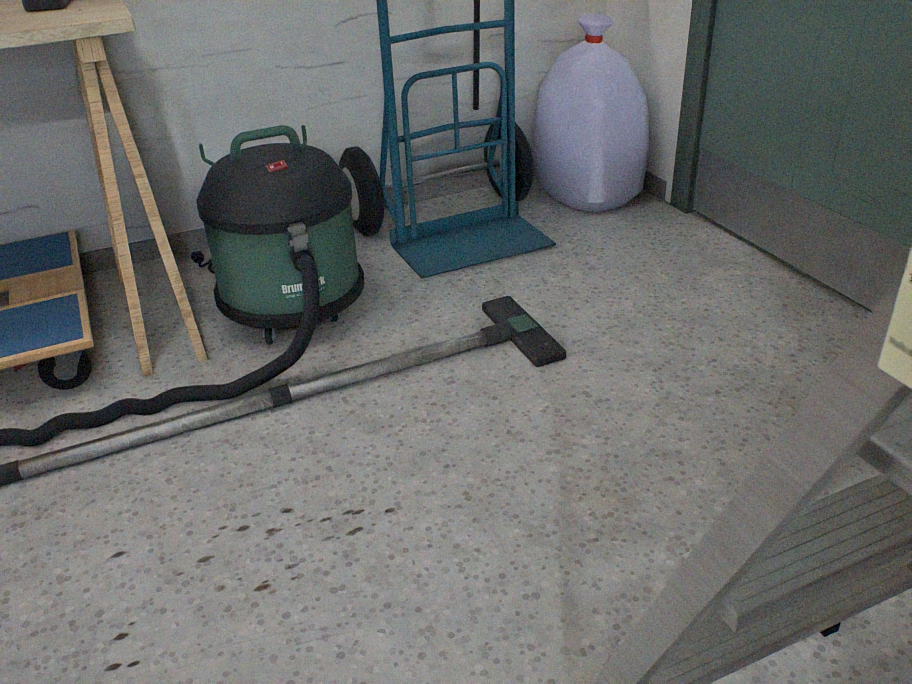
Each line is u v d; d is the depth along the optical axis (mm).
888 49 1706
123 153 2177
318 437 1650
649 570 1334
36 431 1653
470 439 1624
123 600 1330
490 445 1606
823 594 1009
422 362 1833
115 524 1472
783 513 603
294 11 2179
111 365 1898
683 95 2305
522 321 1913
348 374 1769
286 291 1818
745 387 1725
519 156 2388
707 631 973
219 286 1900
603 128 2284
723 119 2204
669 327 1928
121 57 2066
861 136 1820
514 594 1305
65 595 1343
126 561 1399
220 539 1431
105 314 2092
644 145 2358
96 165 2072
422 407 1716
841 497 838
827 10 1818
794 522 814
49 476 1587
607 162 2329
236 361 1889
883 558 784
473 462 1568
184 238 2342
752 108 2098
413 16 2313
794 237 2077
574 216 2452
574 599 1292
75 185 2167
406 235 2337
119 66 2073
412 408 1715
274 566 1375
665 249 2252
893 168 1767
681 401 1695
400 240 2315
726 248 2242
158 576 1368
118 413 1714
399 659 1216
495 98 2538
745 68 2085
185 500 1516
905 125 1715
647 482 1502
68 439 1679
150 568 1383
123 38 2047
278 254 1770
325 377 1757
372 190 2241
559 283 2122
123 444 1623
